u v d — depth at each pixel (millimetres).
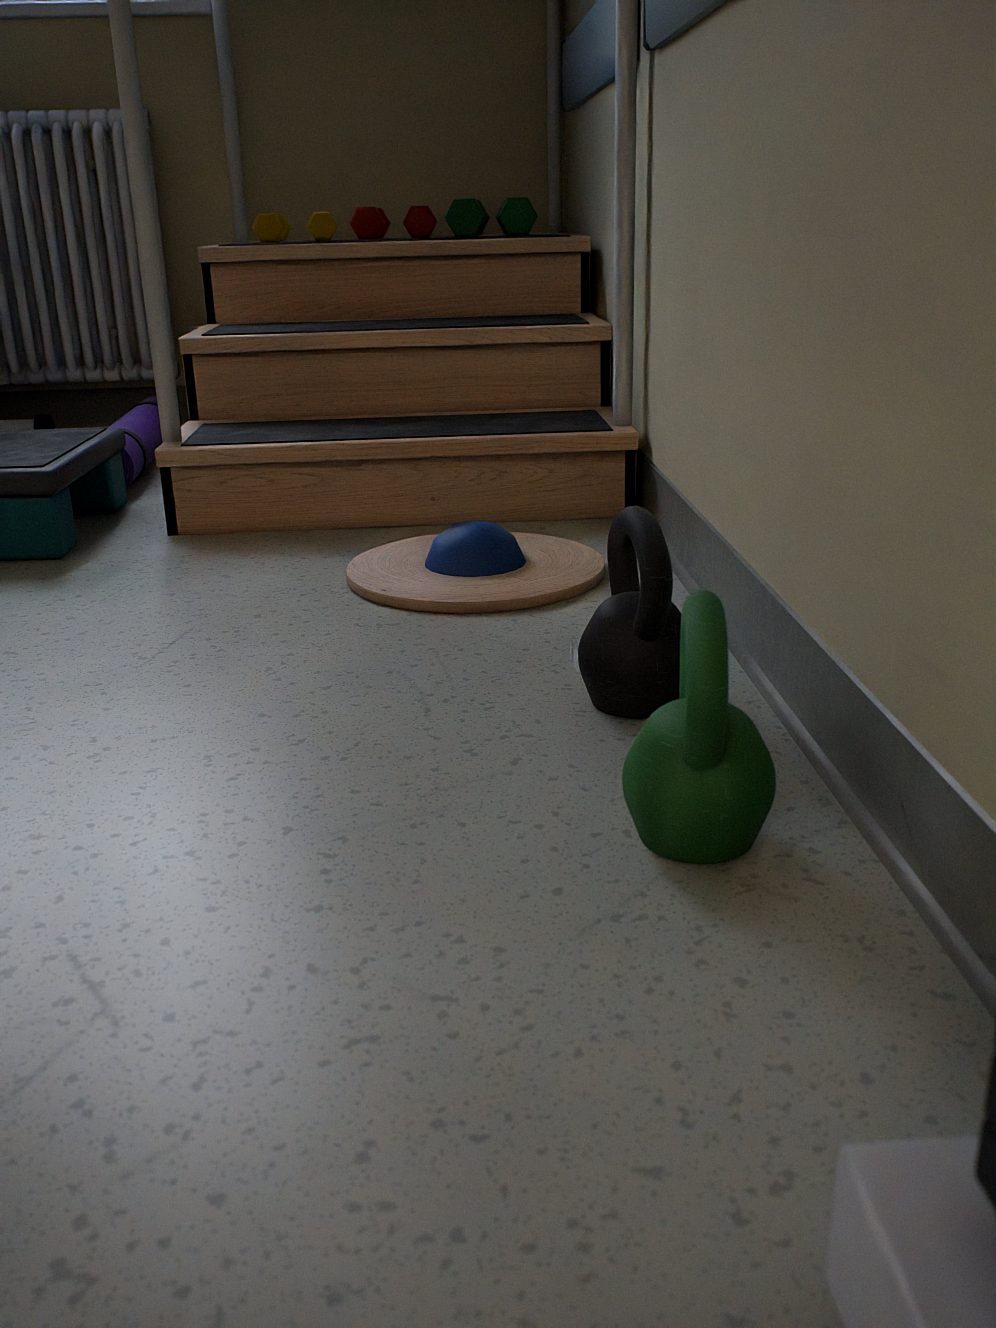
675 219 1725
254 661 1436
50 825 1055
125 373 2973
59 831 1044
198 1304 583
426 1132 689
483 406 2282
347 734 1225
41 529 1876
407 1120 699
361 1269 600
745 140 1338
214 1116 706
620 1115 698
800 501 1198
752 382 1355
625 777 974
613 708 1242
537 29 2857
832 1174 651
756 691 1307
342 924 895
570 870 960
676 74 1675
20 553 1889
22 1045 771
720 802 925
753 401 1355
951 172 825
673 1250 606
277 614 1606
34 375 2960
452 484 2027
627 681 1212
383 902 922
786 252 1207
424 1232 621
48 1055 762
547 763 1149
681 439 1753
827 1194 638
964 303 814
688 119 1614
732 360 1439
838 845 987
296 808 1074
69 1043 772
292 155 2919
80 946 876
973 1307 455
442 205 2981
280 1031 778
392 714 1272
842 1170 530
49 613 1636
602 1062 742
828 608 1127
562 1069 737
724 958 842
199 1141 687
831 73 1053
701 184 1556
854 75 998
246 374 2233
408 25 2837
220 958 857
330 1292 588
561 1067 739
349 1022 785
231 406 2252
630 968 834
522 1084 725
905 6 889
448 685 1347
